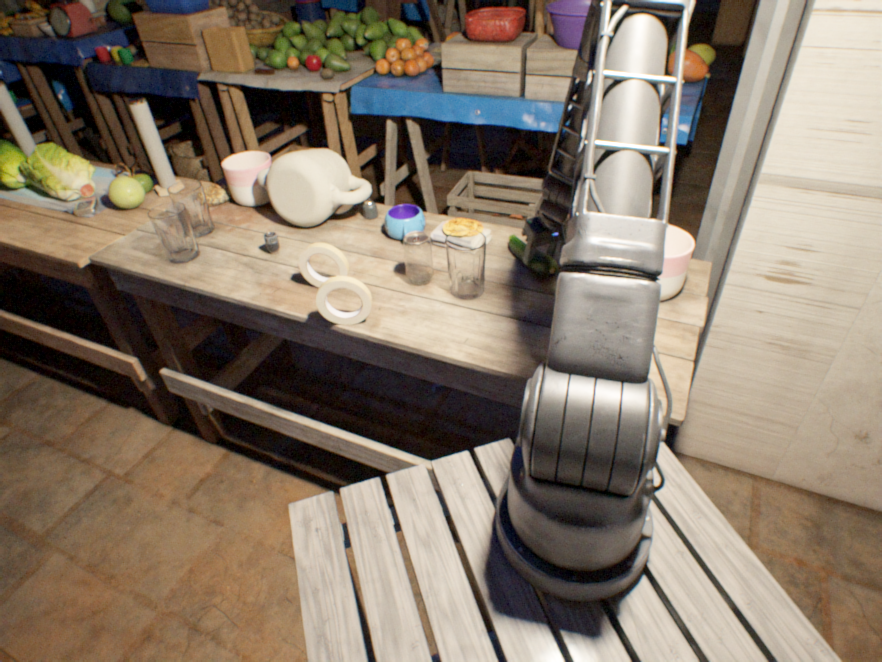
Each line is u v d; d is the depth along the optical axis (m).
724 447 1.752
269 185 1.494
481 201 2.784
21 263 1.724
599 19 0.615
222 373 1.891
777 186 1.245
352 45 3.192
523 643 0.636
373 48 2.984
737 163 1.307
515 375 1.068
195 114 3.287
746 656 0.614
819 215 1.243
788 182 1.231
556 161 1.064
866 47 1.039
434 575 0.704
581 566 0.644
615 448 0.545
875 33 1.022
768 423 1.629
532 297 1.252
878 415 1.467
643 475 0.556
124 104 3.549
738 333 1.499
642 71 0.597
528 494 0.627
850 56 1.057
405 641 0.644
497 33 2.339
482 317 1.205
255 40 3.318
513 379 1.077
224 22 3.076
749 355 1.524
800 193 1.233
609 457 0.546
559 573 0.656
